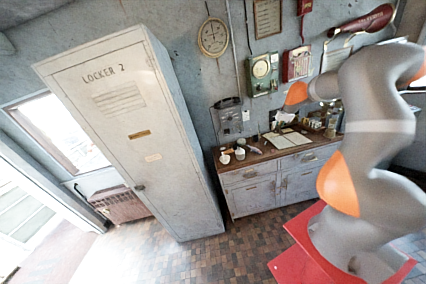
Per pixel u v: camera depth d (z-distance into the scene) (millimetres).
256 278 1006
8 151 1113
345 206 366
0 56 861
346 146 388
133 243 1536
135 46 539
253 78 999
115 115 667
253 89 1040
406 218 291
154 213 1106
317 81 537
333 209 484
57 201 1392
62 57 532
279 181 1164
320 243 518
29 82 957
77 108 637
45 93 1000
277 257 1073
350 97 374
